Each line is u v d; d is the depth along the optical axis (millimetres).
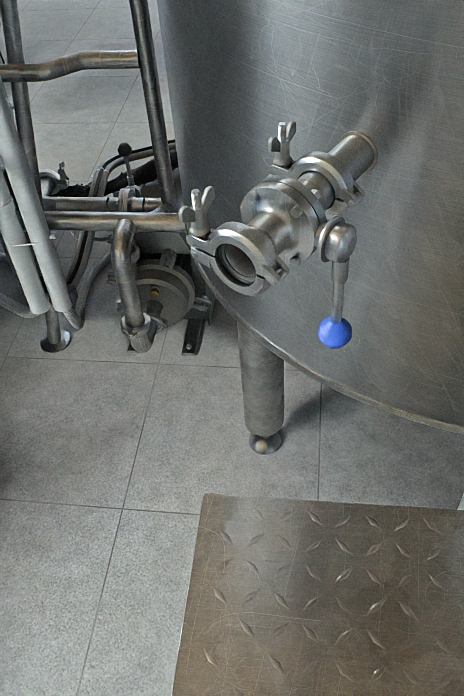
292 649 713
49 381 1599
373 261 730
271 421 1319
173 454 1432
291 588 760
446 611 730
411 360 804
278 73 658
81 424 1503
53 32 3139
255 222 550
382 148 630
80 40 3047
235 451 1428
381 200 670
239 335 1169
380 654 703
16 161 1159
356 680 687
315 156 589
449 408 835
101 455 1441
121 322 1384
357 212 699
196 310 1679
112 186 1600
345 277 574
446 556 774
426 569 765
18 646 1167
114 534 1309
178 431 1474
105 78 2745
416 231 673
